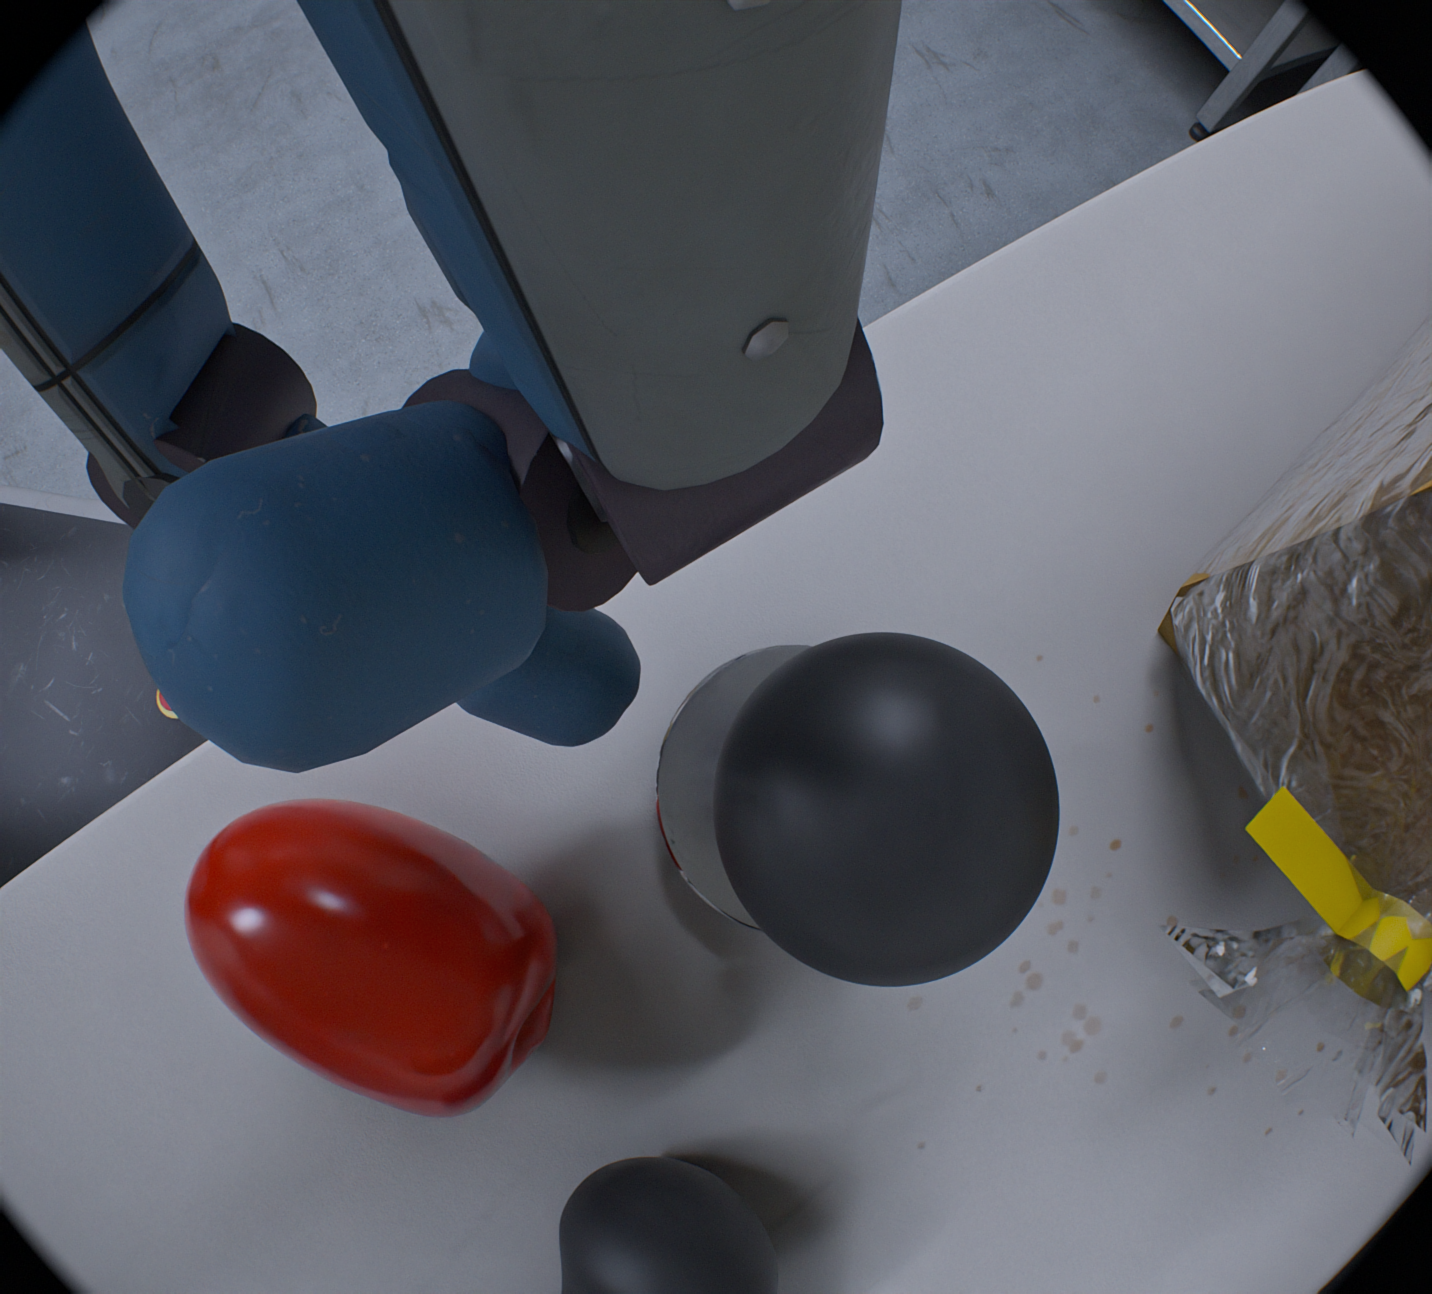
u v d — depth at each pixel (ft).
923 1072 0.515
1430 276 0.623
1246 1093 0.521
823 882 0.258
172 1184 0.480
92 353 0.185
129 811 0.512
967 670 0.281
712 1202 0.416
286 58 3.787
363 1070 0.369
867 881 0.254
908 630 0.553
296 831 0.401
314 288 3.613
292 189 3.679
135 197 0.175
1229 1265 0.503
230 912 0.374
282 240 3.640
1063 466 0.575
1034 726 0.284
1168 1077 0.520
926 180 3.835
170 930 0.503
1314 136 0.636
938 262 3.773
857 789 0.256
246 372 0.237
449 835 0.449
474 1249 0.486
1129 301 0.597
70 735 2.493
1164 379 0.589
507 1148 0.496
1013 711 0.278
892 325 0.583
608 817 0.527
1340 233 0.621
